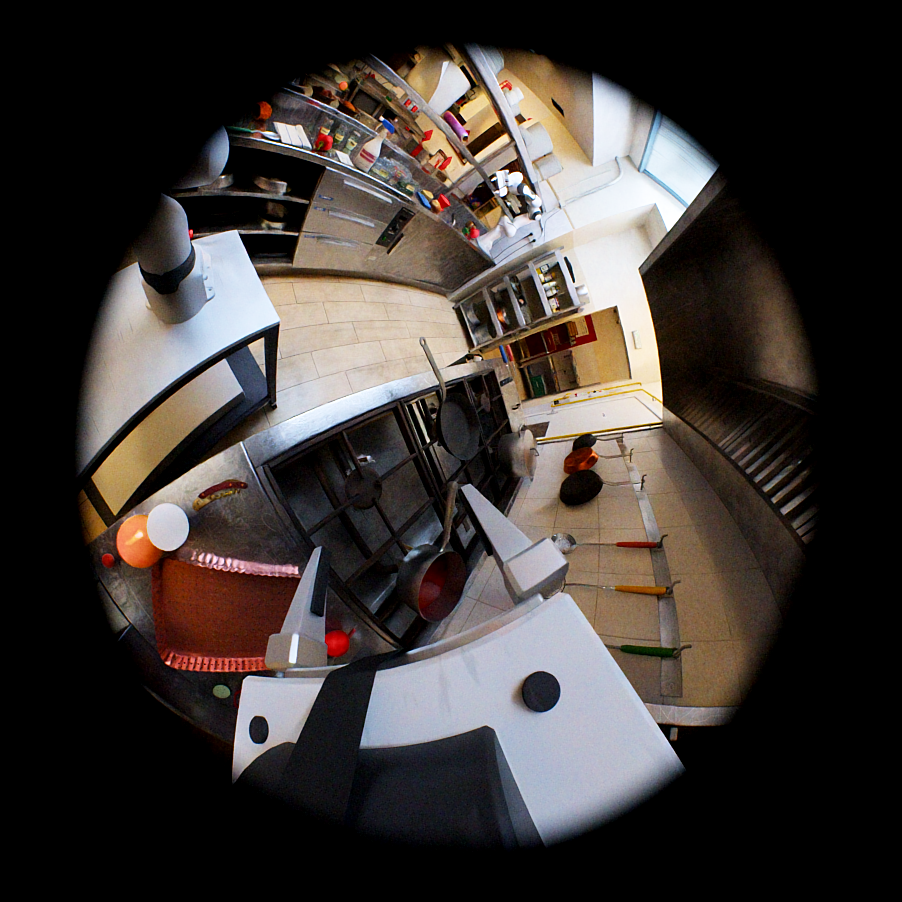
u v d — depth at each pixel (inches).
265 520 10.36
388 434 31.06
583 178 30.27
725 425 14.59
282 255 26.16
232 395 19.88
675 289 19.89
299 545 12.14
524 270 79.51
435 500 24.01
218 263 6.99
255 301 11.24
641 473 28.13
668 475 23.45
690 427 21.34
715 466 14.35
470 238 50.80
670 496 20.13
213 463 7.70
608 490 29.79
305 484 20.22
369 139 13.38
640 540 18.41
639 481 24.76
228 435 25.39
